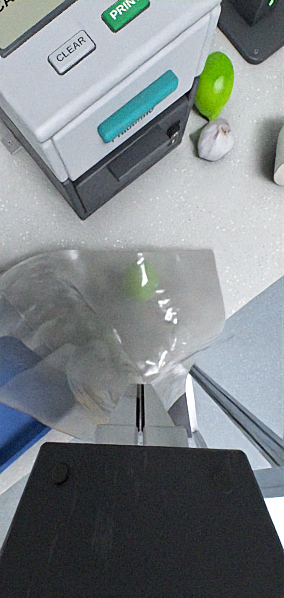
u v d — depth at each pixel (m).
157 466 0.074
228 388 1.203
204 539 0.058
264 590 0.051
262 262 0.311
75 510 0.064
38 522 0.062
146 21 0.157
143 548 0.057
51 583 0.053
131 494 0.067
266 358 1.201
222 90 0.270
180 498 0.066
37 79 0.158
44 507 0.065
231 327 1.205
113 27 0.155
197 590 0.051
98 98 0.165
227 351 1.204
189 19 0.160
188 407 1.057
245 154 0.312
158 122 0.237
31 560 0.056
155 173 0.314
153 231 0.314
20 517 0.063
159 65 0.175
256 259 0.311
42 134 0.160
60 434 0.314
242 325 1.204
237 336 1.204
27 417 0.312
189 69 0.200
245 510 0.063
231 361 1.204
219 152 0.285
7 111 0.195
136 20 0.157
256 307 1.203
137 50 0.157
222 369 1.204
